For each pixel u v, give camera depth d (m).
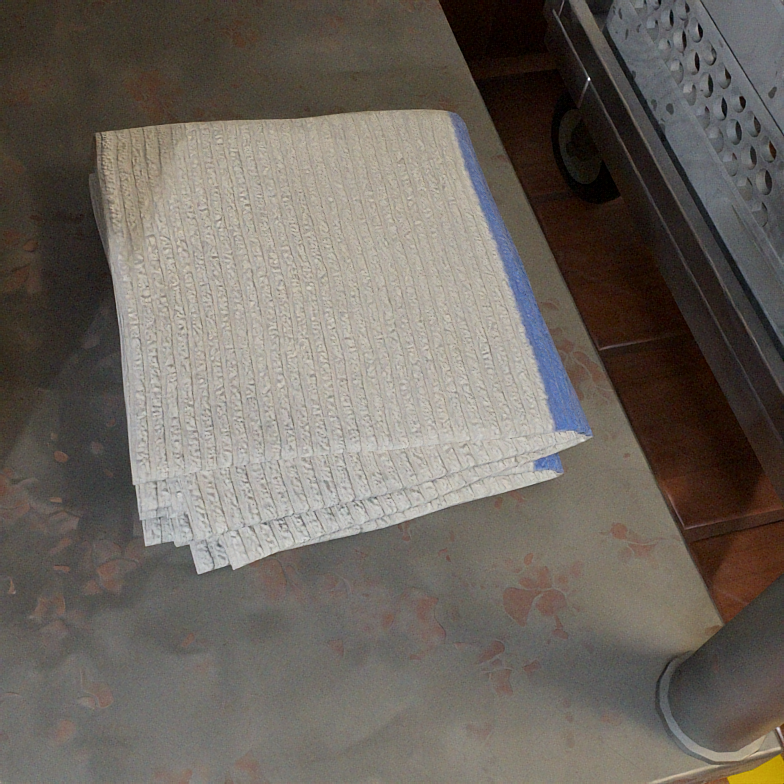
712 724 0.442
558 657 0.480
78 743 0.438
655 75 0.723
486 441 0.477
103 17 0.658
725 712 0.429
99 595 0.471
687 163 0.704
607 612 0.493
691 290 0.684
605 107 0.749
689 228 0.674
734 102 0.655
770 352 0.628
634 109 0.722
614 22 0.762
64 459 0.503
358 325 0.502
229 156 0.544
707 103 0.677
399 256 0.526
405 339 0.501
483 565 0.498
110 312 0.548
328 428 0.471
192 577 0.480
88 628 0.463
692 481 0.795
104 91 0.627
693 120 0.691
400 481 0.464
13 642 0.456
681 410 0.827
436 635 0.478
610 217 0.923
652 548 0.513
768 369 0.622
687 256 0.682
